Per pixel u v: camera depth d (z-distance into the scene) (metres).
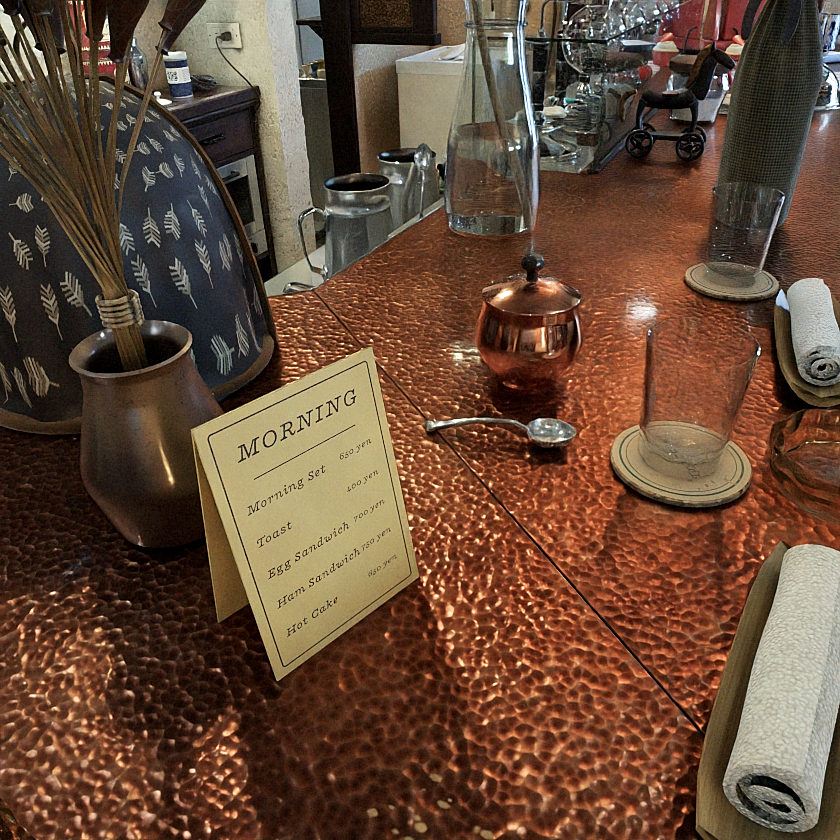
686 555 0.410
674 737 0.317
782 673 0.296
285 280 1.350
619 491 0.458
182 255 0.511
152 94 2.188
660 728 0.321
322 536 0.347
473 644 0.362
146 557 0.420
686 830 0.283
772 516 0.435
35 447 0.515
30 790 0.303
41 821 0.291
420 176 1.331
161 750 0.318
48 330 0.494
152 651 0.363
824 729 0.281
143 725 0.328
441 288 0.728
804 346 0.540
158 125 0.500
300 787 0.302
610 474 0.473
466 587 0.394
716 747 0.295
